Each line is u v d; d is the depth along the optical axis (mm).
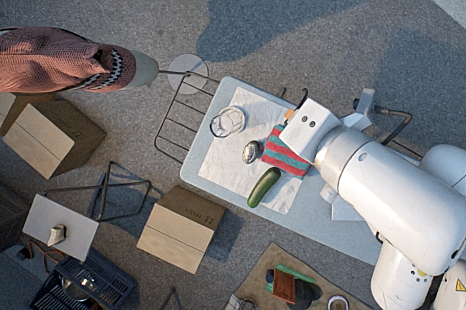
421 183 189
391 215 185
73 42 561
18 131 1326
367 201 203
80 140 1365
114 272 1500
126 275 1529
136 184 1481
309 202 704
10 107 1332
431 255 160
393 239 185
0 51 477
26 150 1323
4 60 480
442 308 355
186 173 706
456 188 223
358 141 241
